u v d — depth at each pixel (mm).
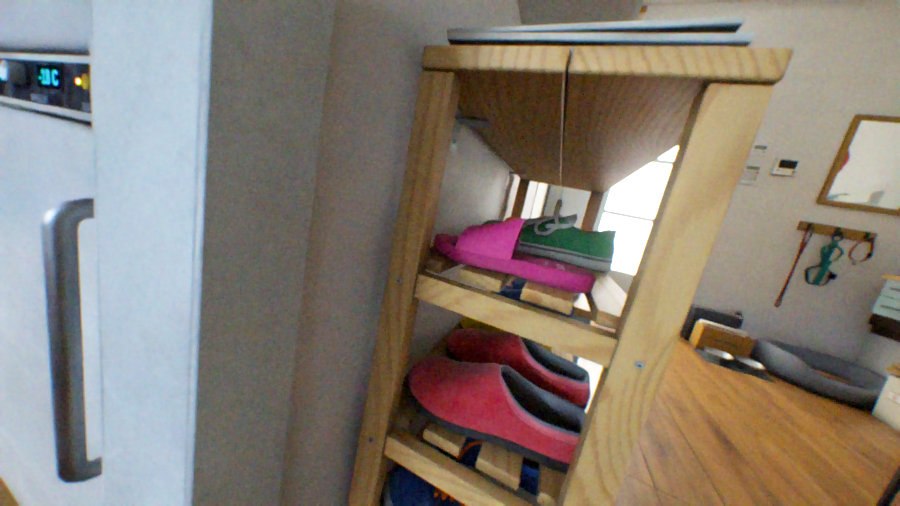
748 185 2131
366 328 282
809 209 2020
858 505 925
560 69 190
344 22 170
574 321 217
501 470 262
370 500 299
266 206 151
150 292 148
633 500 772
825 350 2058
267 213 152
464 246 274
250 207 143
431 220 252
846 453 1195
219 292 140
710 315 2148
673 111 211
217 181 127
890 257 1896
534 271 261
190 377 142
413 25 230
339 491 318
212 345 143
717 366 1836
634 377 194
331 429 271
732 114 162
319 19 151
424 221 243
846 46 1880
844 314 2004
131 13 130
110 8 137
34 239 328
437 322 492
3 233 368
